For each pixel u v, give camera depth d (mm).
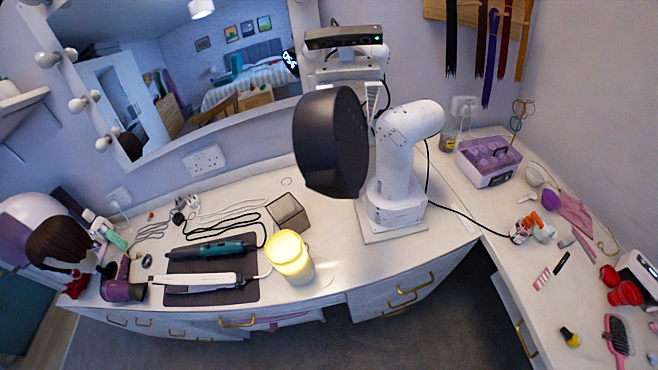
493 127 821
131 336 792
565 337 193
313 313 686
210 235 547
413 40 500
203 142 582
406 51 527
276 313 476
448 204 541
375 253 474
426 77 606
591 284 237
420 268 464
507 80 644
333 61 308
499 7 377
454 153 695
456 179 603
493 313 827
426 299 1008
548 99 540
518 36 459
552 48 404
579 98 379
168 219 620
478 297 929
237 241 479
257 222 567
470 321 842
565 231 375
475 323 824
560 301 254
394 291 568
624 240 267
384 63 361
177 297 404
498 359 621
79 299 335
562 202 432
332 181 199
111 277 415
